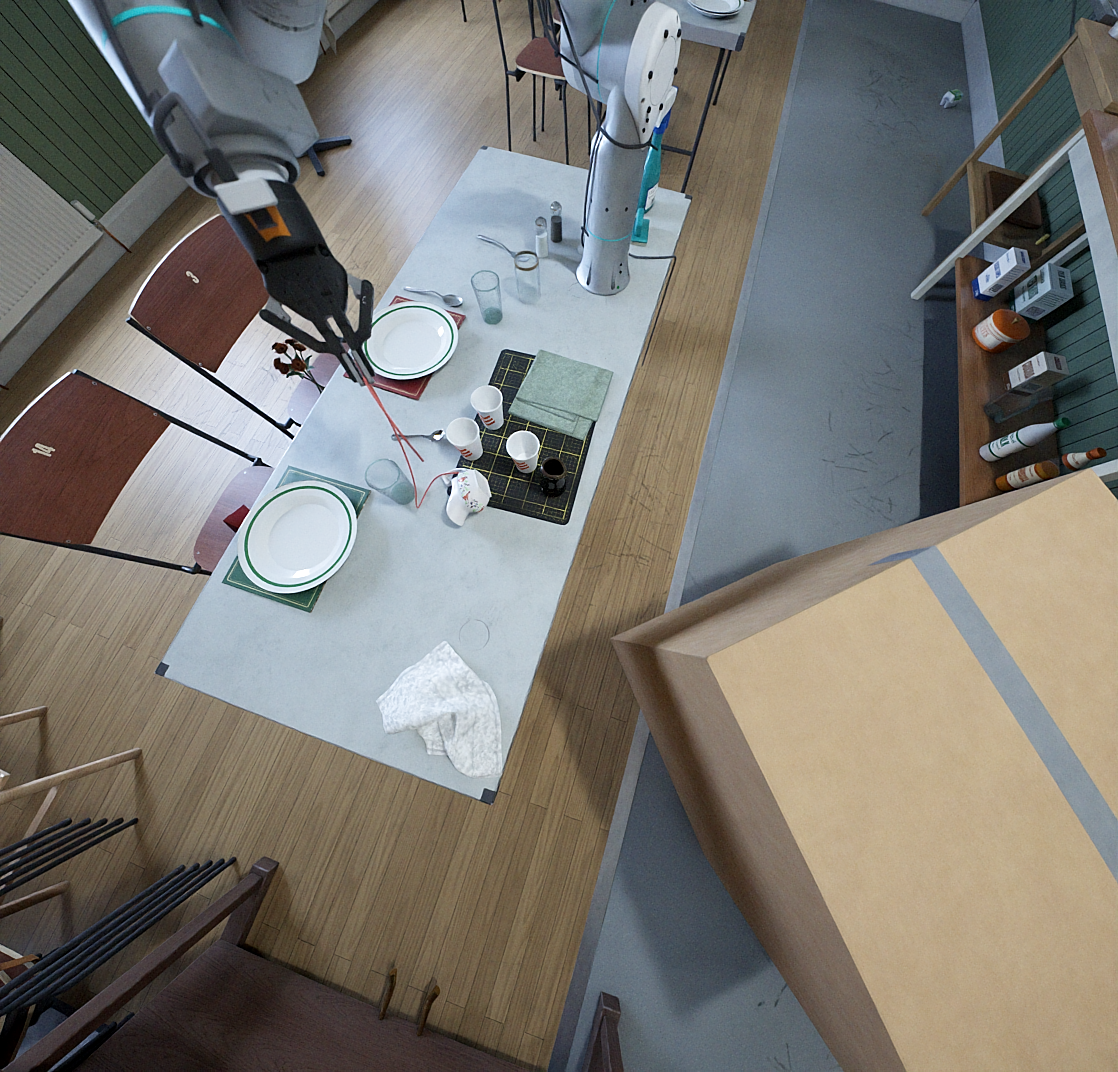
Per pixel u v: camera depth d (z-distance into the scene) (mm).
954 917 396
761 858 569
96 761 1107
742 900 851
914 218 2083
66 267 1633
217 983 931
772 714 452
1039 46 2009
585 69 539
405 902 1121
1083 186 1168
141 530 1431
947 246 2024
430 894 1129
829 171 2180
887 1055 388
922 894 402
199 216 1934
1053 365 1315
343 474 721
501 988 1068
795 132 2285
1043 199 1755
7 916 1071
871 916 395
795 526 1509
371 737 592
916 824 422
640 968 1090
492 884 1141
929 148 2294
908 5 2861
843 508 1538
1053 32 1933
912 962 384
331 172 2054
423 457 736
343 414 759
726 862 861
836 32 2699
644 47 481
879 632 484
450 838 1173
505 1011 1053
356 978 1064
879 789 432
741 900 863
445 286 864
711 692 498
